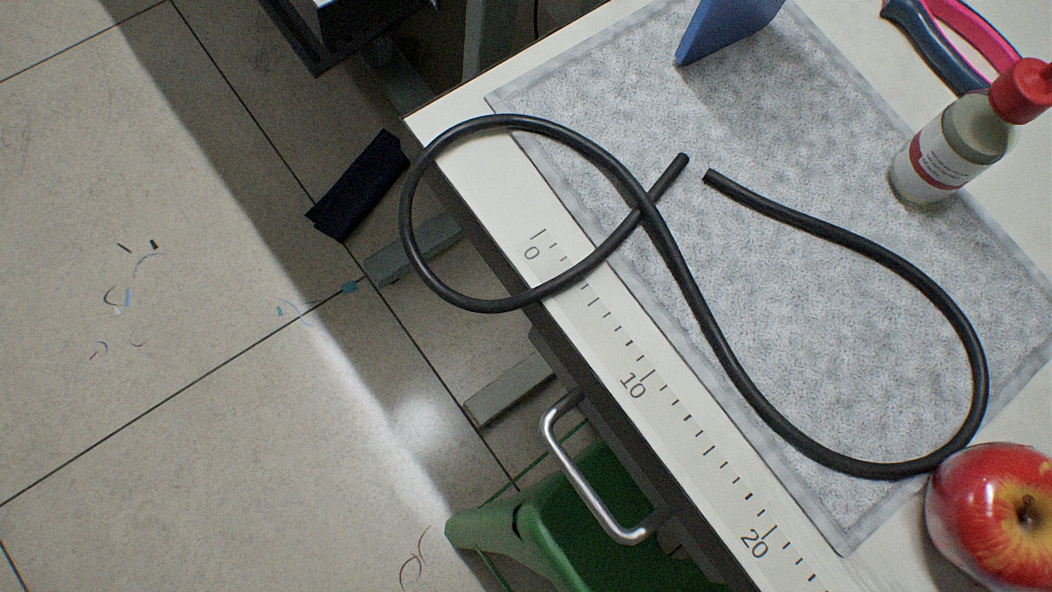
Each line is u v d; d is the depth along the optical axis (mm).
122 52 1284
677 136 472
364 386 1158
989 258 472
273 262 1202
